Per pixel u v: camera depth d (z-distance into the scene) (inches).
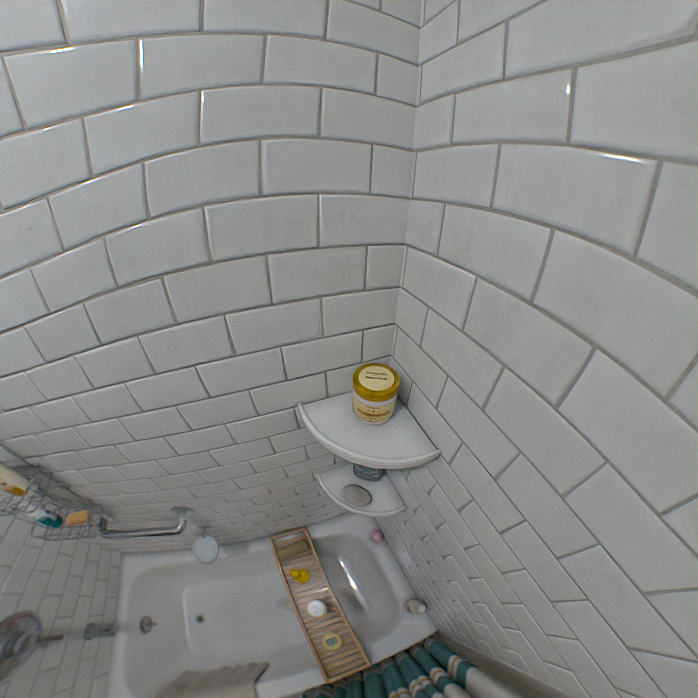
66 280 5.83
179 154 6.44
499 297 8.90
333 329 15.76
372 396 15.12
